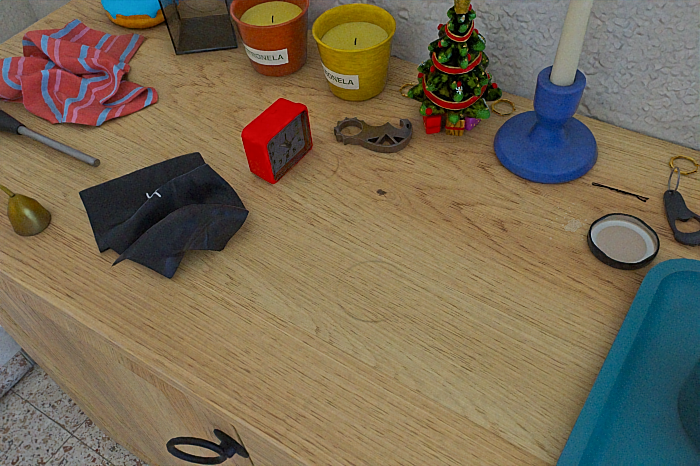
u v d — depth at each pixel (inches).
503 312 19.78
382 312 20.05
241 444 22.70
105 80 28.36
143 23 30.86
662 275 19.30
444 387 18.29
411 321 19.77
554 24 23.56
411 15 26.85
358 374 18.72
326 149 25.08
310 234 22.30
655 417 17.24
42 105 27.52
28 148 26.15
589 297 19.95
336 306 20.29
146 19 30.75
